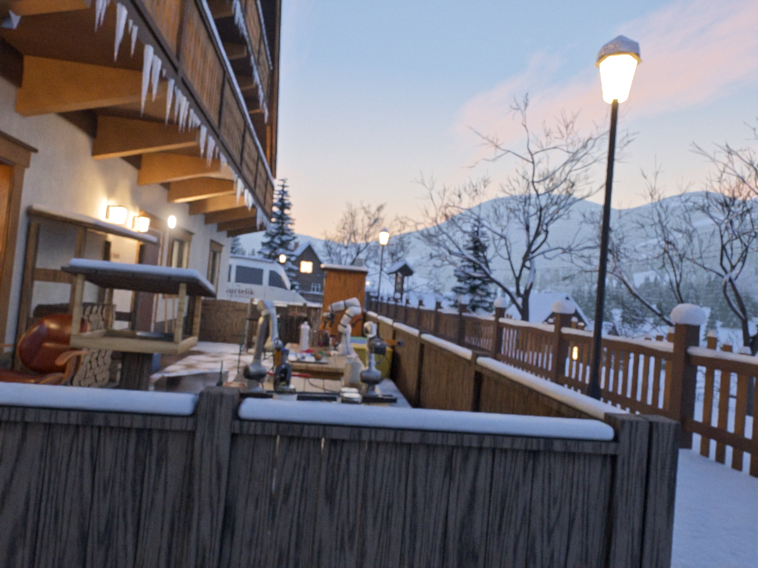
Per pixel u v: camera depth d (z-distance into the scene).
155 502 1.300
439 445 1.397
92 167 5.701
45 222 4.839
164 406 1.287
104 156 5.717
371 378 2.846
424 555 1.385
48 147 4.766
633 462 1.444
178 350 1.482
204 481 1.295
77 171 5.366
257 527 1.331
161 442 1.306
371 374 2.847
